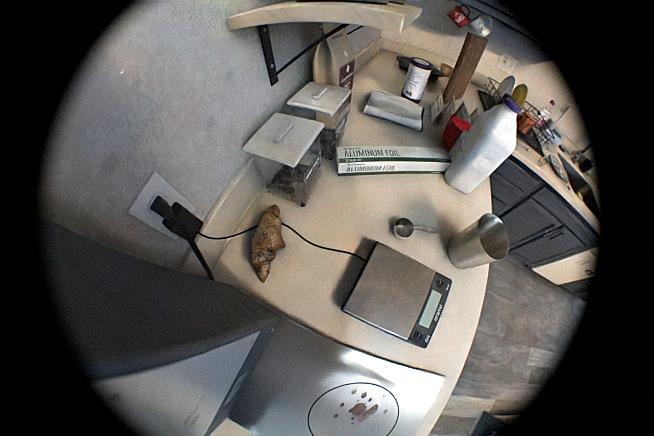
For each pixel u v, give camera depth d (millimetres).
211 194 325
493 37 450
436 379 242
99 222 130
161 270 155
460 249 315
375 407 232
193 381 86
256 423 221
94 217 122
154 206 200
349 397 248
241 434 213
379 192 437
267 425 220
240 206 407
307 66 407
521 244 915
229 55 207
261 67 281
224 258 387
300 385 263
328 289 354
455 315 306
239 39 201
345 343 308
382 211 417
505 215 834
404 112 542
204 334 103
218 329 125
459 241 322
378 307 307
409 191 435
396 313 299
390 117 520
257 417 228
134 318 62
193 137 234
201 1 110
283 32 266
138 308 72
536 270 938
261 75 293
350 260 376
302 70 398
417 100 581
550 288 934
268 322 238
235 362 160
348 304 313
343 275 364
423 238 385
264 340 258
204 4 116
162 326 76
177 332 82
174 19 102
